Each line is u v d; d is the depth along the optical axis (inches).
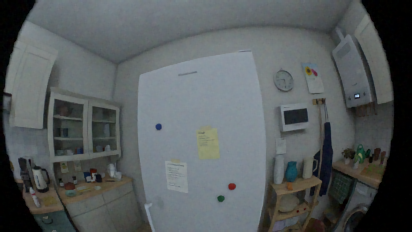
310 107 33.28
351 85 19.53
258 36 42.08
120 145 56.46
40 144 15.83
